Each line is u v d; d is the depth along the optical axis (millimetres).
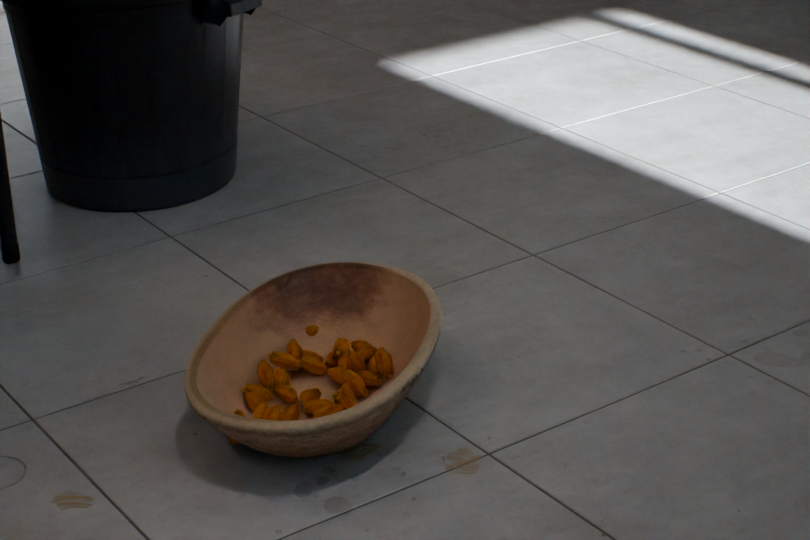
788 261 2487
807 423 2018
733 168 2873
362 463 1957
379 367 2097
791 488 1876
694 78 3378
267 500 1883
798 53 3538
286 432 1825
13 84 3451
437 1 4016
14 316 2365
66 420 2070
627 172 2865
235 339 2102
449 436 2013
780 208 2691
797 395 2087
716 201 2727
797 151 2950
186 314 2360
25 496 1899
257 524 1835
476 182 2835
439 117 3171
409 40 3690
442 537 1803
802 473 1907
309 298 2225
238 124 3160
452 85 3364
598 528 1814
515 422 2041
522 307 2356
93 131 2658
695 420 2034
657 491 1880
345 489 1902
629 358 2197
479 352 2225
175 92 2650
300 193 2805
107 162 2687
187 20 2602
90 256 2567
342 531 1818
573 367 2177
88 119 2649
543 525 1820
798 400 2074
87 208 2749
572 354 2213
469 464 1949
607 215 2679
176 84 2643
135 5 2515
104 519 1850
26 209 2765
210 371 2014
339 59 3560
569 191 2784
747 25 3759
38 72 2650
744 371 2153
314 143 3049
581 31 3732
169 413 2083
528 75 3419
